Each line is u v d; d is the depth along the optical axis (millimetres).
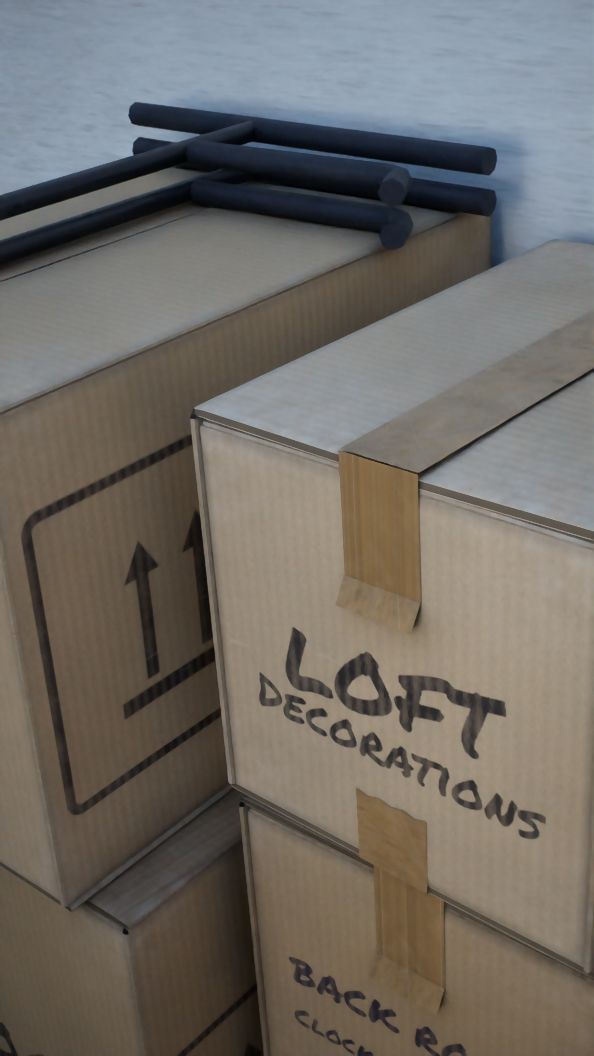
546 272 893
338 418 708
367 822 771
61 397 722
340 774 771
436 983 794
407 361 770
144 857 881
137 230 961
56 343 768
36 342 771
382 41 1024
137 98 1215
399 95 1034
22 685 761
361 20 1029
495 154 926
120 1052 907
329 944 849
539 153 976
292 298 844
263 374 842
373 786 756
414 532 657
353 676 730
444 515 640
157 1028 880
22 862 855
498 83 975
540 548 609
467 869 730
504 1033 773
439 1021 808
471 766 697
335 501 686
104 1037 914
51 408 719
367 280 897
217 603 786
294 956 879
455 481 637
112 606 795
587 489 619
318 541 706
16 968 963
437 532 647
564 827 668
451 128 1015
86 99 1258
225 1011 936
